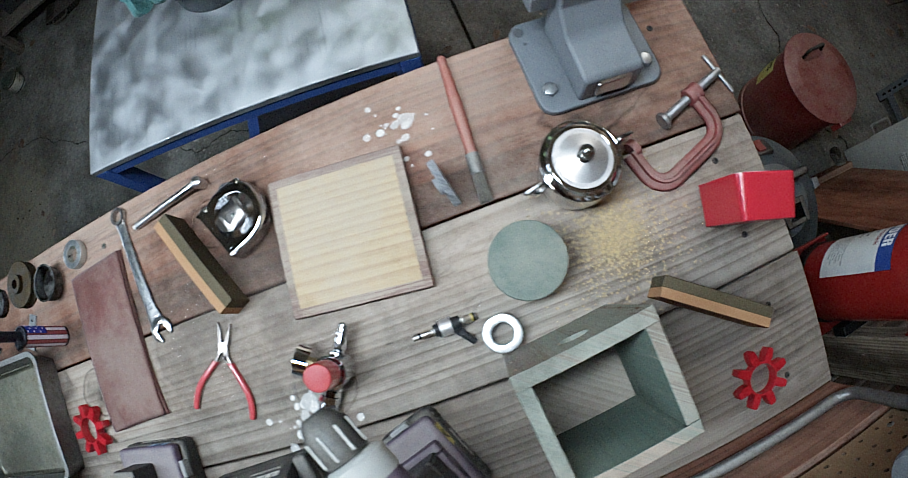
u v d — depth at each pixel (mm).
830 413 478
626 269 598
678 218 601
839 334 741
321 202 615
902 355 573
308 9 684
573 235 607
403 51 665
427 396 595
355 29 674
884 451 327
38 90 1730
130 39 706
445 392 594
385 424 593
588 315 567
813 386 560
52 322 639
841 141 1480
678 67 625
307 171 622
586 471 412
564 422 562
